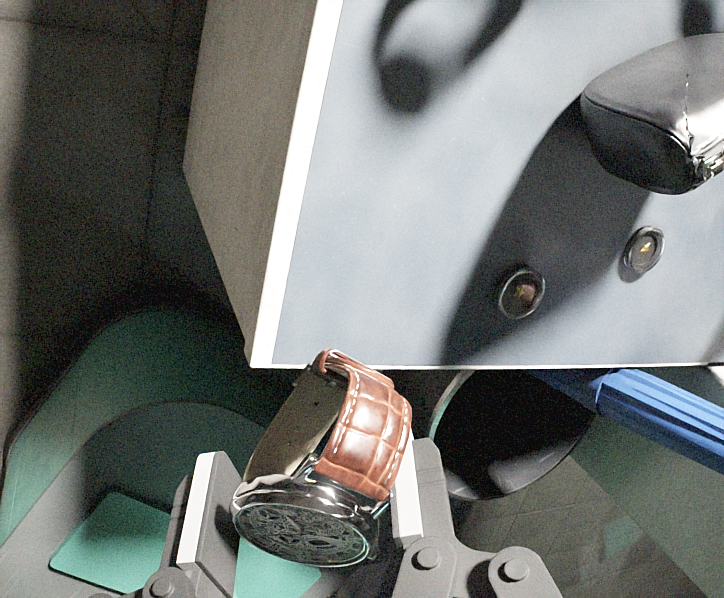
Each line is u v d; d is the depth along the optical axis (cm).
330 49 26.7
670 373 52.9
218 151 48.2
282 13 32.1
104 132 75.0
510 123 31.7
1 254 76.5
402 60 28.1
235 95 43.2
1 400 85.0
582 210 36.1
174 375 67.2
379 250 32.2
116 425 60.3
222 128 47.3
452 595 11.8
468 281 35.2
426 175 31.2
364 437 13.7
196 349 74.4
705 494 47.8
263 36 36.1
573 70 31.6
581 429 59.5
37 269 79.2
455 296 35.3
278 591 79.1
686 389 51.0
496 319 37.3
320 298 32.1
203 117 58.7
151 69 73.8
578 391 47.0
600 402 44.9
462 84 29.7
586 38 31.0
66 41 68.6
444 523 13.4
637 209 37.8
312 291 31.8
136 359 70.2
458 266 34.5
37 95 70.0
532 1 29.0
